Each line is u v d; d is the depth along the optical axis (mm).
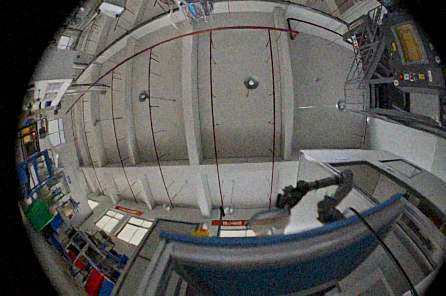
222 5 2069
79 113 3166
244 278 374
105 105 3445
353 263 466
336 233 262
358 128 4895
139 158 4338
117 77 3064
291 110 3466
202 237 296
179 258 239
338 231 266
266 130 4099
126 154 4340
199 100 3736
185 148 4296
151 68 3175
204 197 4311
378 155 1932
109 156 4357
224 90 3643
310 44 3596
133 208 4741
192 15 1800
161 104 3714
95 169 3978
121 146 4201
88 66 1765
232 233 4123
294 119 4897
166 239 281
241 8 2288
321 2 1784
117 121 3791
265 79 3510
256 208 5193
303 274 397
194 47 2802
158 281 159
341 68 3870
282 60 2976
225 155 4395
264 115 3928
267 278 382
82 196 2985
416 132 1524
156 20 1960
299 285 484
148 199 4713
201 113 3889
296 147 5318
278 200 562
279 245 271
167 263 217
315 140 5194
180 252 251
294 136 5149
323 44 3502
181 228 1565
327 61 3835
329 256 345
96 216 3417
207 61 3264
